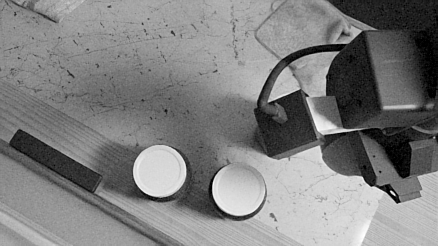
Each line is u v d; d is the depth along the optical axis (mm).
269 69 735
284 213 669
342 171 439
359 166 388
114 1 775
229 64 738
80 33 758
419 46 300
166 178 576
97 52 747
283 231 661
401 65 282
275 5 766
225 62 739
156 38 753
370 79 278
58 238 193
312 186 680
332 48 366
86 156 698
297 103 314
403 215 666
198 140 702
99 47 750
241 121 710
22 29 761
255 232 662
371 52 280
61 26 762
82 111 718
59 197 445
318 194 676
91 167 693
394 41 286
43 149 481
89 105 721
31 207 415
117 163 694
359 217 666
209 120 711
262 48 746
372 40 283
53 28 761
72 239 401
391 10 1767
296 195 676
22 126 713
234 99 721
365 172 380
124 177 688
